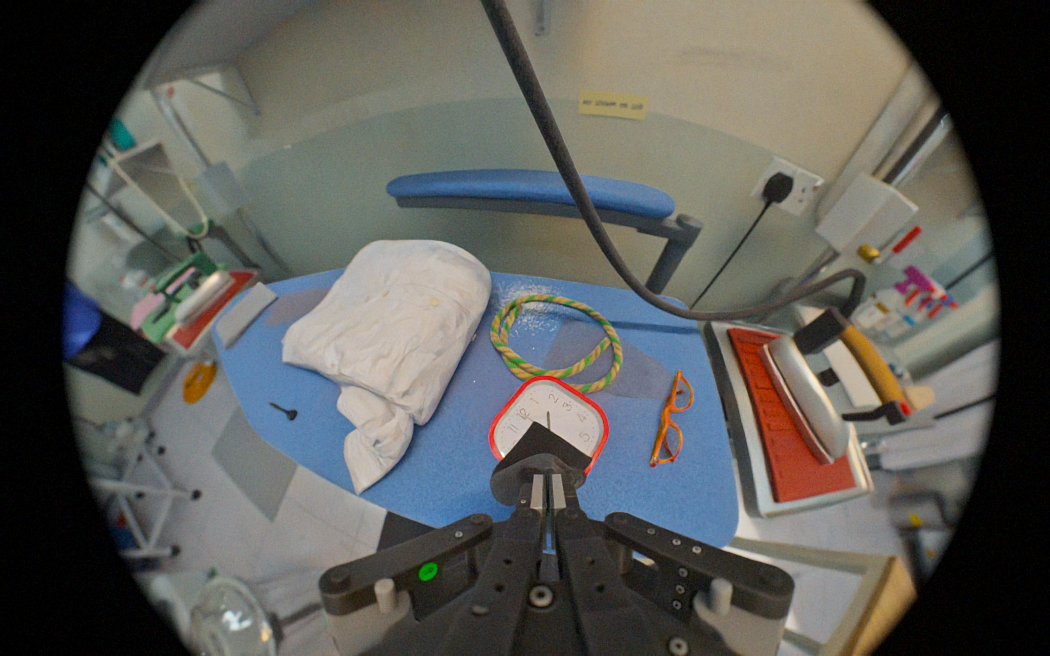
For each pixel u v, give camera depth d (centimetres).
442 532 6.0
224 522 57.4
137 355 66.0
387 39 21.2
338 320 22.8
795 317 40.3
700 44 17.5
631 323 35.0
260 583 31.0
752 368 31.2
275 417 23.3
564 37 21.2
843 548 49.7
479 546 6.1
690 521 18.1
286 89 24.8
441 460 22.7
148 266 73.8
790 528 65.6
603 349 30.7
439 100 30.6
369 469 20.4
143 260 68.9
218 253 75.5
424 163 41.1
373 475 19.7
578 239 52.2
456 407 26.6
